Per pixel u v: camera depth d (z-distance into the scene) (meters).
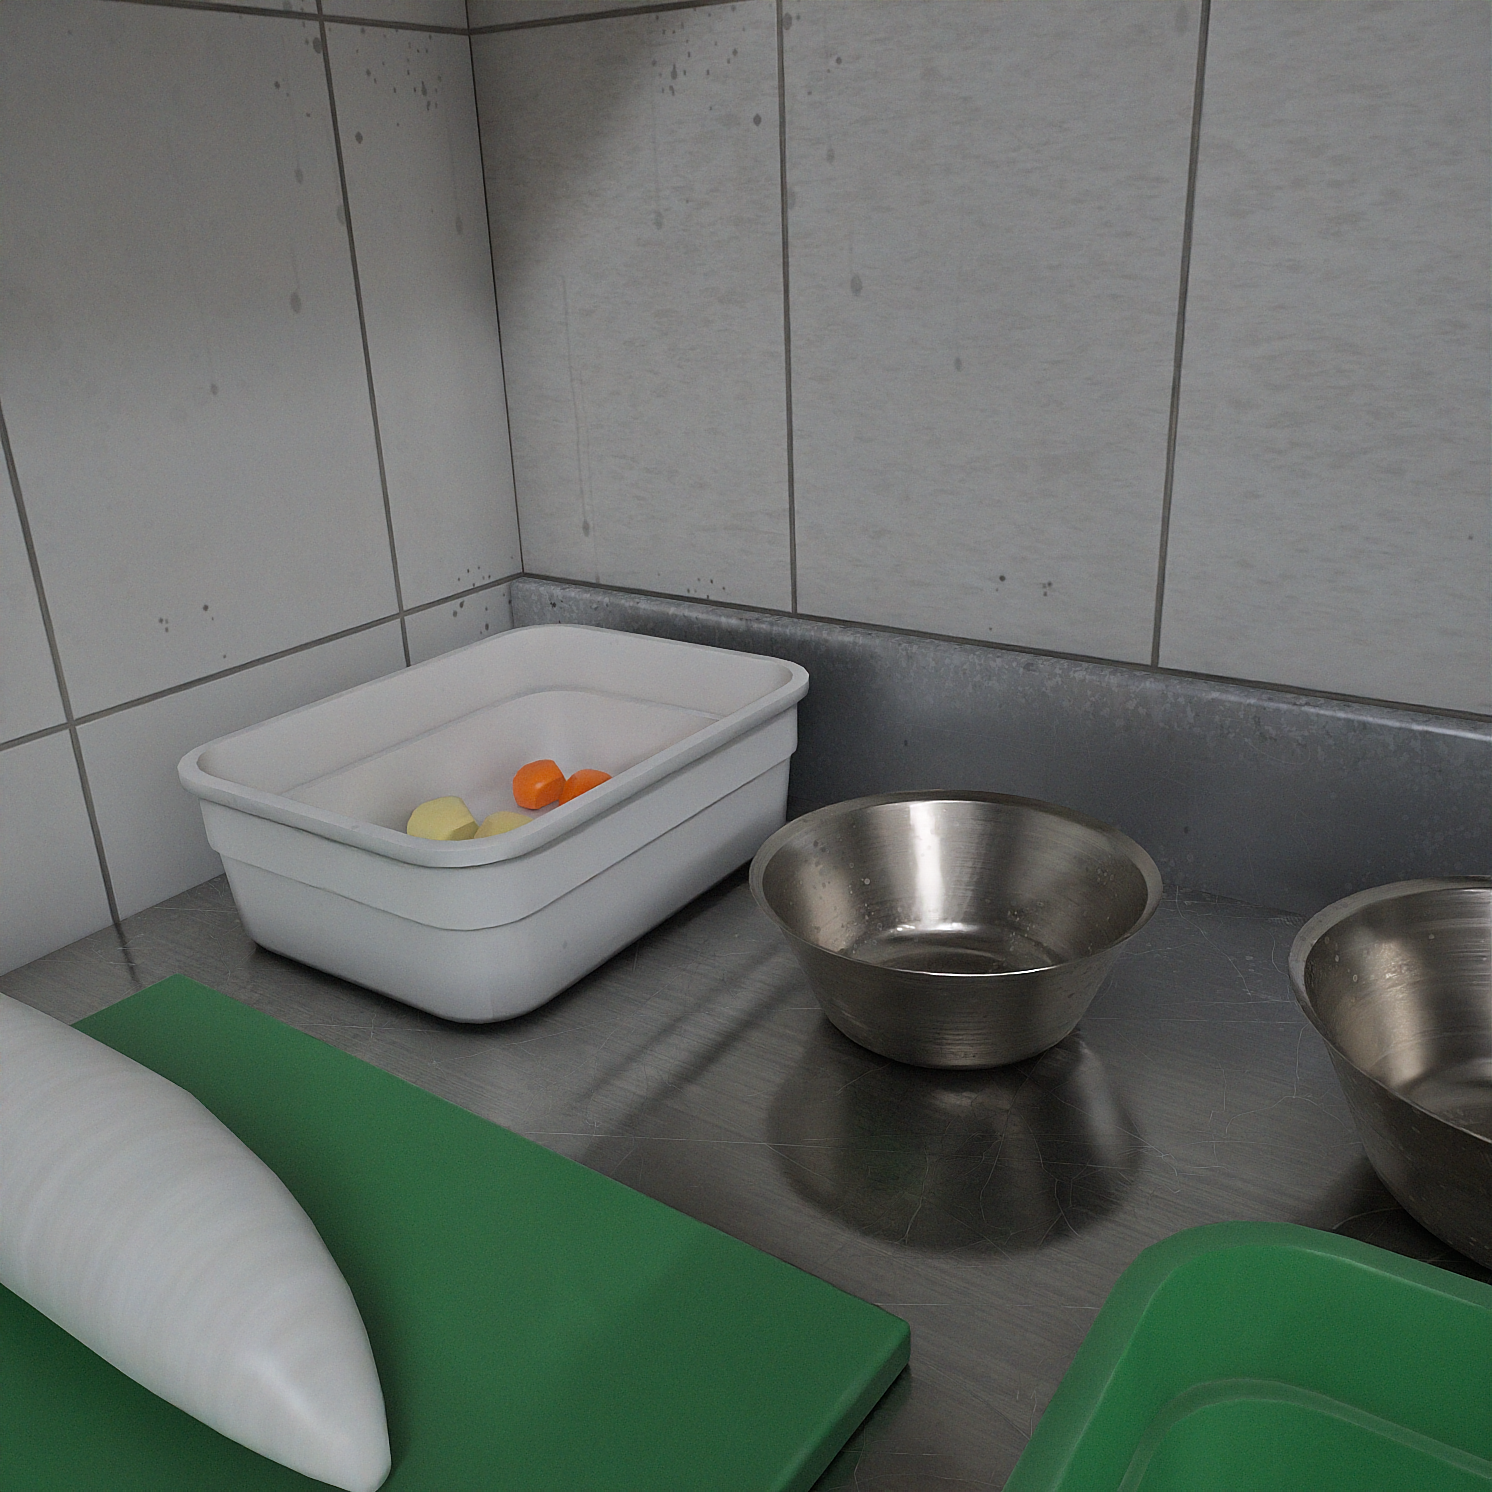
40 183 0.586
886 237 0.662
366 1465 0.341
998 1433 0.379
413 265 0.755
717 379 0.741
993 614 0.694
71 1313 0.363
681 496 0.780
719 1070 0.540
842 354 0.695
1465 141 0.522
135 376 0.635
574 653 0.798
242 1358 0.343
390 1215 0.447
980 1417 0.384
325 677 0.755
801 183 0.677
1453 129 0.523
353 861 0.562
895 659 0.716
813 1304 0.405
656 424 0.773
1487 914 0.510
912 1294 0.428
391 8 0.715
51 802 0.638
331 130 0.698
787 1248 0.448
